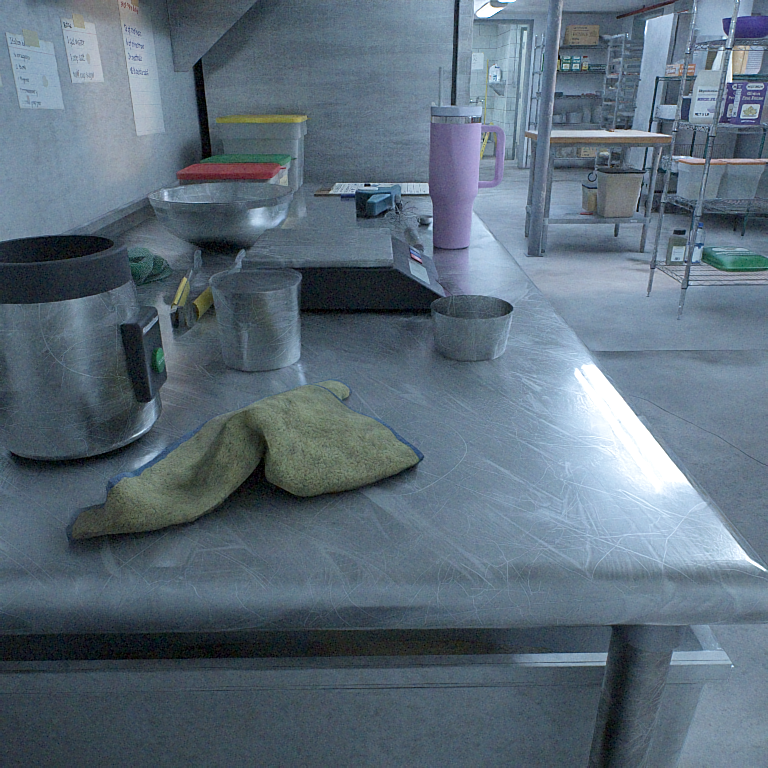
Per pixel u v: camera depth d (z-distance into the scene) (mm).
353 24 1870
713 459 2230
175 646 942
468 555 397
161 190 1195
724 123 3443
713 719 1311
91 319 463
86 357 467
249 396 603
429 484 468
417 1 1850
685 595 382
